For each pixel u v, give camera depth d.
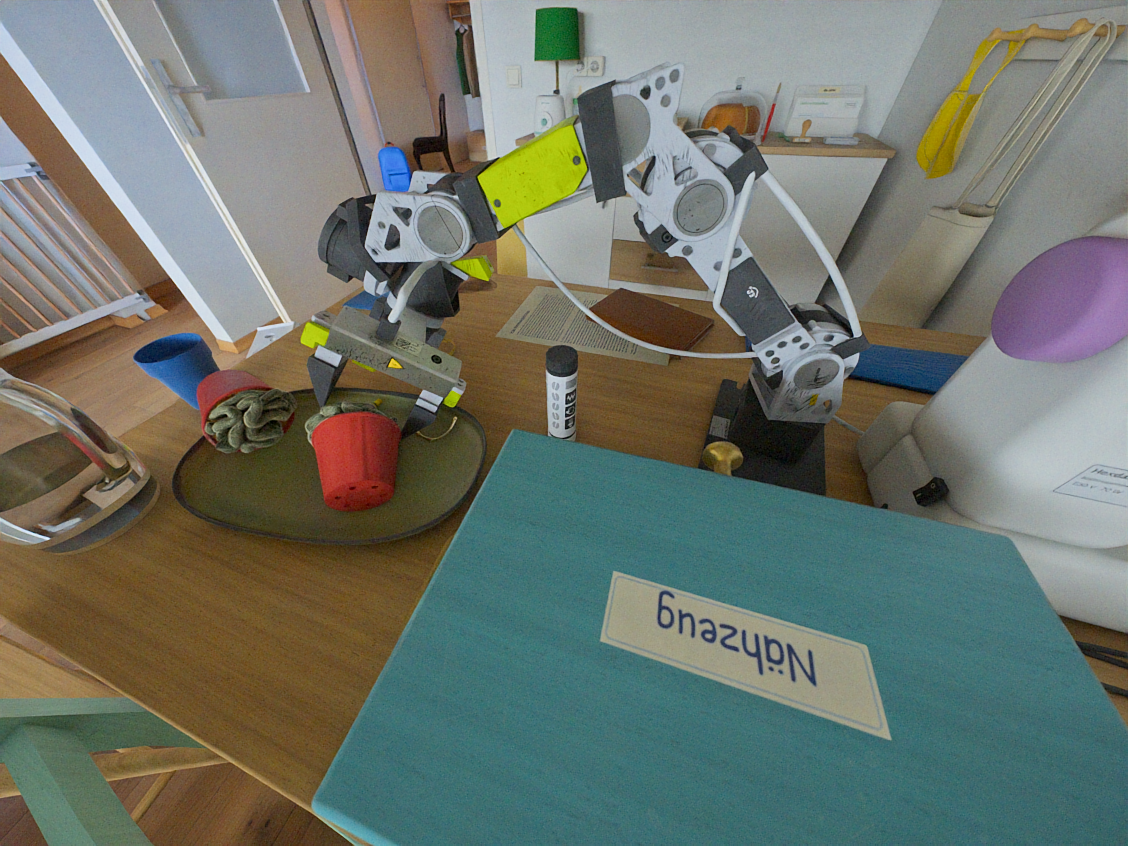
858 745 0.148
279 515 0.387
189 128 1.493
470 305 0.732
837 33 1.378
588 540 0.214
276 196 1.877
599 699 0.160
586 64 1.637
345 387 0.513
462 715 0.157
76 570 0.357
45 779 0.298
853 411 0.493
